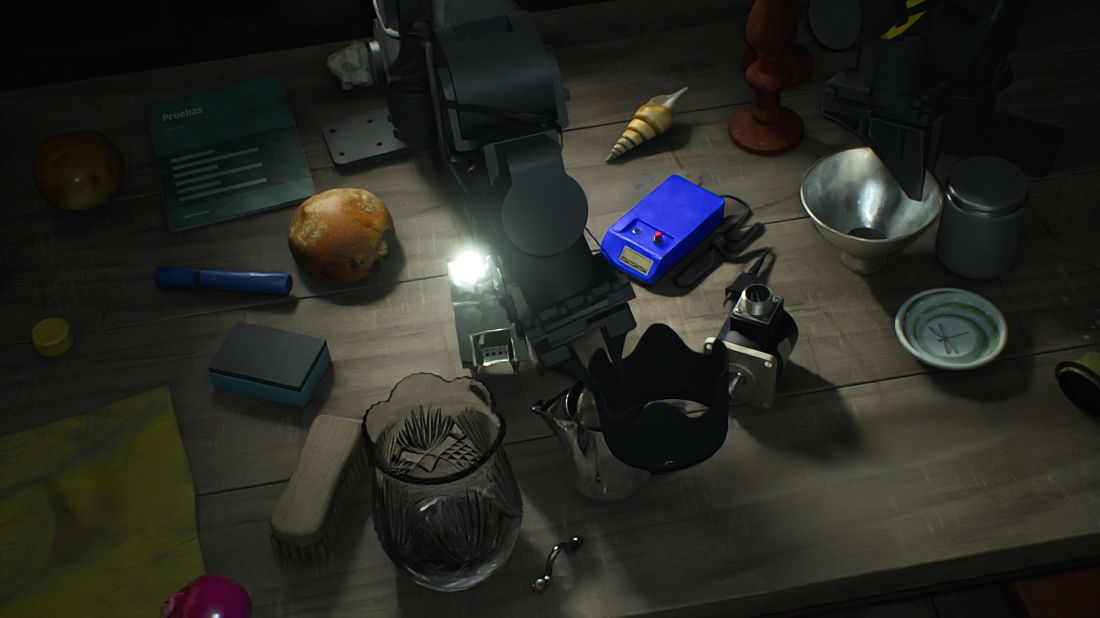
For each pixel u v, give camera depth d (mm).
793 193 1550
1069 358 1384
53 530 1320
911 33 1379
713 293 1464
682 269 1482
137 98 1716
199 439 1380
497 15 1086
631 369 1218
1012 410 1347
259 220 1570
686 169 1584
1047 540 1256
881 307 1439
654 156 1600
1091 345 1396
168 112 1685
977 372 1379
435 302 1477
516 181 1003
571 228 1019
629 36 1739
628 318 1087
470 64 1048
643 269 1467
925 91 1407
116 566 1289
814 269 1477
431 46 1157
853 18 1316
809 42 1713
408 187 1590
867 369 1389
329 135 1635
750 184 1563
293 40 3044
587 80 1691
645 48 1723
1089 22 1707
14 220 1592
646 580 1253
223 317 1480
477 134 1077
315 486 1284
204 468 1357
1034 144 1561
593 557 1271
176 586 1274
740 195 1553
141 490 1344
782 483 1310
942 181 1549
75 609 1264
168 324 1478
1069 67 1657
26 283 1528
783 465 1323
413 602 1252
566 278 1096
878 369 1388
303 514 1265
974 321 1406
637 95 1668
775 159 1586
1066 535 1258
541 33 1752
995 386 1367
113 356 1454
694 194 1515
